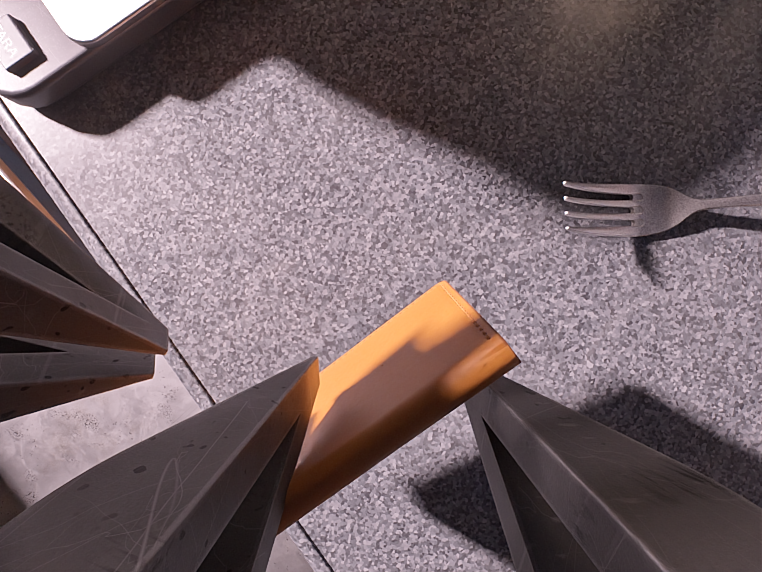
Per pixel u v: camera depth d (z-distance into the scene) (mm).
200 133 191
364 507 189
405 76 190
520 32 189
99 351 90
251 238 190
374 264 189
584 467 57
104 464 55
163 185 191
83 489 50
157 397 378
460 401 81
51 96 183
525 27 189
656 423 187
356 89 190
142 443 61
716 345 187
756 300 187
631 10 189
